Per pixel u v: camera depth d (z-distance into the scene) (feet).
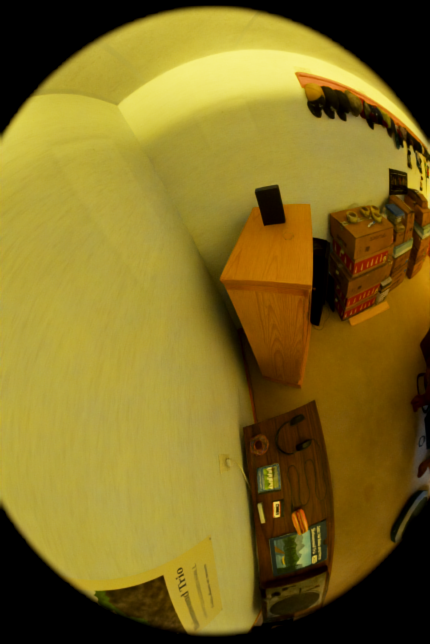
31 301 0.406
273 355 3.784
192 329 2.307
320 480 1.594
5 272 0.228
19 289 0.329
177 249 2.663
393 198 2.096
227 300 5.459
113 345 0.936
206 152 2.548
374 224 2.421
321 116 1.541
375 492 1.309
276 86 1.263
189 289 2.670
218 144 2.437
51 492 0.180
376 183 2.281
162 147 2.327
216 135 2.289
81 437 0.499
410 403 1.839
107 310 0.959
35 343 0.404
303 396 4.427
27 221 0.336
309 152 2.378
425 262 2.495
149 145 2.227
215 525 1.043
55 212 0.554
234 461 1.994
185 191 3.109
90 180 0.882
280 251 2.273
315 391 4.302
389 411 2.419
